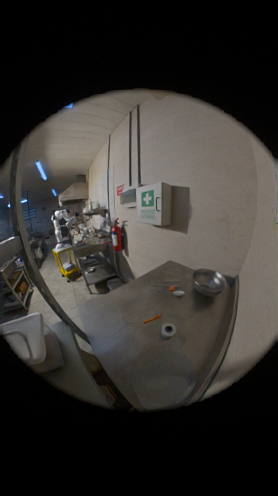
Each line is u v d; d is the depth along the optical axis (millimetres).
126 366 159
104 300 418
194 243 618
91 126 614
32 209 3285
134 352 205
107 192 1360
